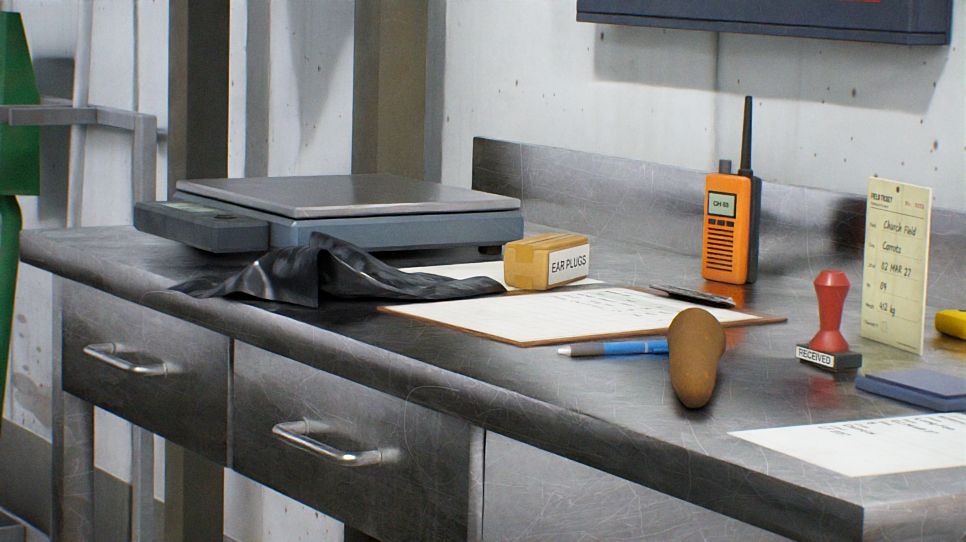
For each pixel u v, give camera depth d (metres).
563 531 1.939
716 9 2.548
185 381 2.349
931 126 2.349
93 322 2.554
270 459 2.189
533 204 2.883
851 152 2.456
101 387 2.544
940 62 2.333
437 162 3.203
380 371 1.949
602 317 2.117
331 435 2.079
